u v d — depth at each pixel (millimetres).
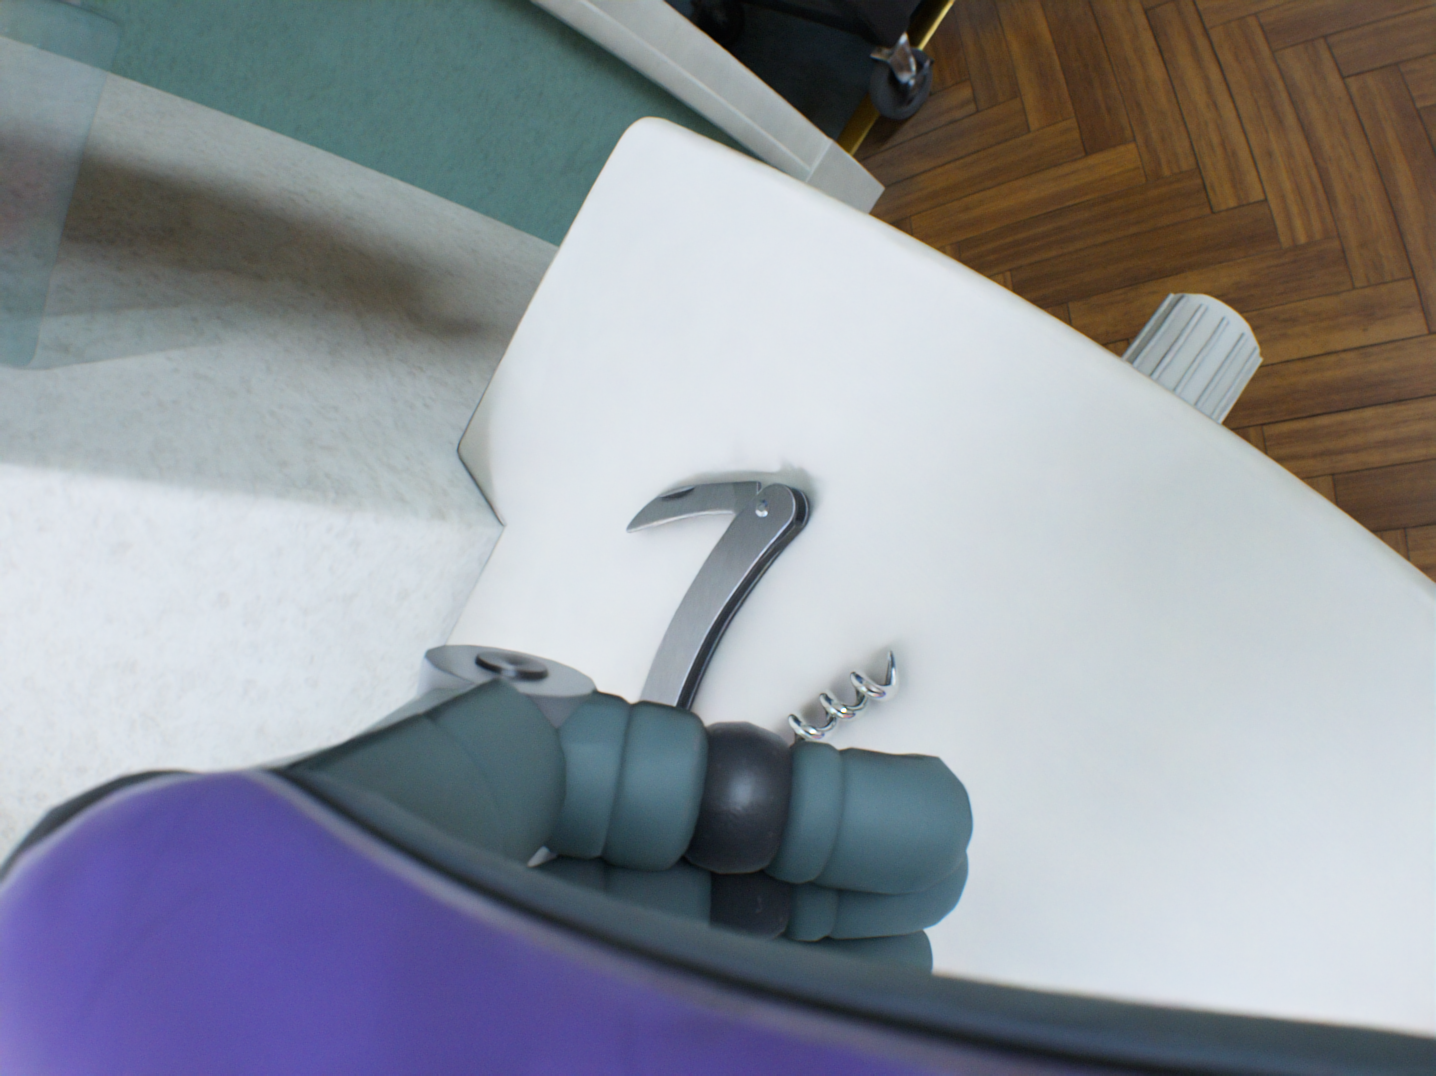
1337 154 678
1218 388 236
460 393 326
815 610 161
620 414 209
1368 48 644
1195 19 790
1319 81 688
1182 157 808
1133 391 121
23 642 165
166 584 185
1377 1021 81
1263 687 102
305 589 216
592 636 207
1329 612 96
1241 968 96
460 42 671
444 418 294
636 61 766
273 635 219
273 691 232
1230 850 101
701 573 173
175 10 504
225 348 240
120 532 167
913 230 1071
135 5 481
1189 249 802
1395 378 639
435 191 764
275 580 207
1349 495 668
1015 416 135
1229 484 108
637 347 207
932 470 146
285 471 203
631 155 220
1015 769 128
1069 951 116
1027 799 126
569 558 217
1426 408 615
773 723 165
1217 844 103
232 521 187
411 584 240
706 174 197
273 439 212
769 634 168
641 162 216
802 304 171
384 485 228
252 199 405
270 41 569
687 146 203
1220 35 769
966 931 129
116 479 160
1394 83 627
